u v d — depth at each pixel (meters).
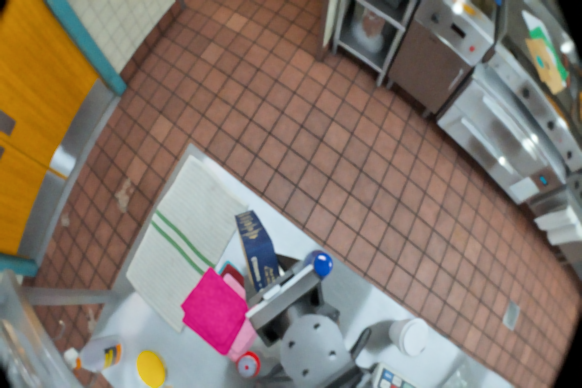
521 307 1.582
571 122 0.932
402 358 0.749
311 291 0.393
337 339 0.246
